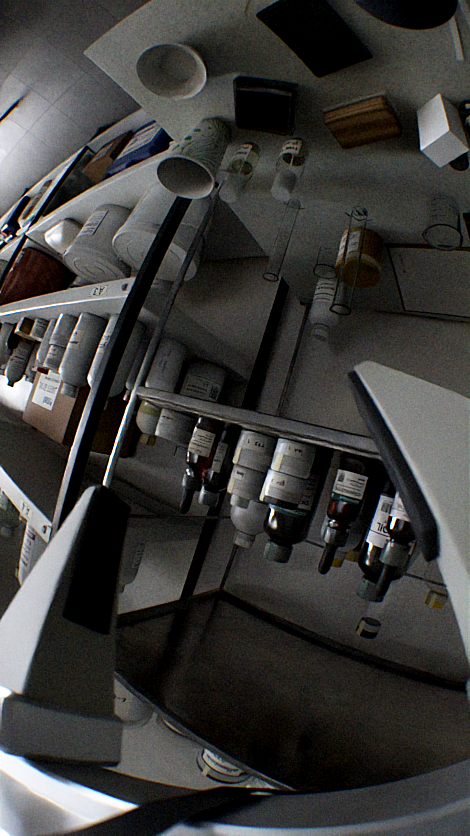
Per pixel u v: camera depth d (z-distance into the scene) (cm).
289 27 16.6
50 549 6.0
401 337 68.8
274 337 86.7
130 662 36.0
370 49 16.9
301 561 67.7
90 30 58.3
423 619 50.5
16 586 83.0
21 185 174.3
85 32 58.9
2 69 69.4
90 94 96.1
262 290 93.1
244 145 35.6
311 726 29.5
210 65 24.4
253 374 82.0
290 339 84.1
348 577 61.5
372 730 28.3
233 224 82.0
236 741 25.2
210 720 28.4
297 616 64.2
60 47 64.9
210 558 79.2
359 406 5.4
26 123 112.7
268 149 37.1
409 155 29.4
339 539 28.1
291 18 15.3
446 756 19.7
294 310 85.7
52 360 68.9
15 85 82.7
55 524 44.0
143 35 19.9
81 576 5.4
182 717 27.8
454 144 18.6
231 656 45.0
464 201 31.8
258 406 83.8
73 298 60.0
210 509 78.2
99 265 86.4
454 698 34.2
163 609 53.8
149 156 87.0
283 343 84.8
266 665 44.2
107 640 5.3
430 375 63.5
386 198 38.6
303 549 68.3
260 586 70.6
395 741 25.3
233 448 47.2
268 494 31.0
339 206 44.2
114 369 47.5
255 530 52.3
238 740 25.5
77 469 45.1
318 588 64.0
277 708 33.0
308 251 59.2
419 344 66.2
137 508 86.6
